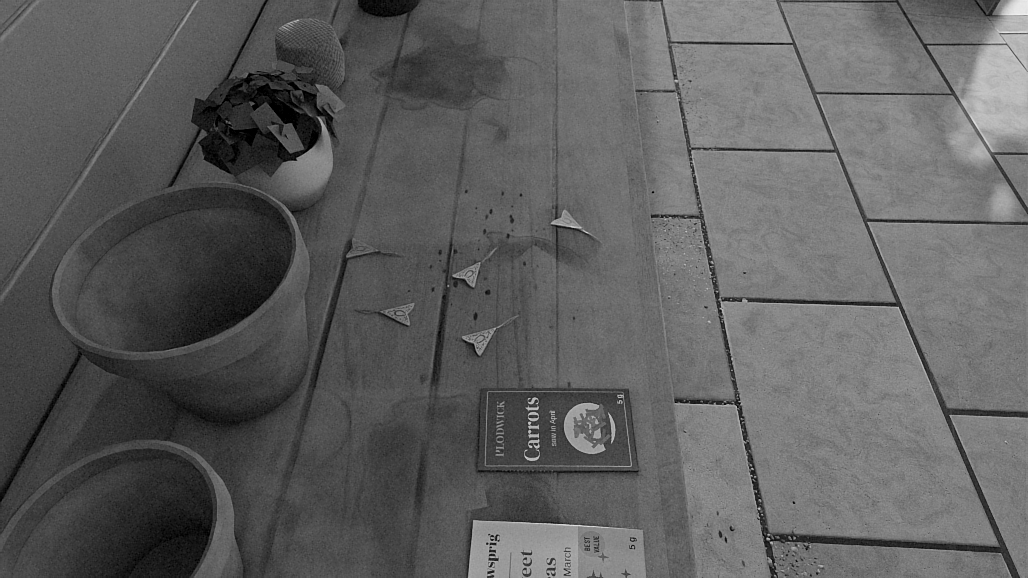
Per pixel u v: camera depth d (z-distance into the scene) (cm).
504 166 74.1
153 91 69.5
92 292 48.3
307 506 50.1
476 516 49.6
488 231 67.8
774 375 159.5
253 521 49.4
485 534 48.6
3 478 51.6
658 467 52.0
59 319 43.4
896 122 219.4
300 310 50.5
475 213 69.5
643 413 54.9
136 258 51.7
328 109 63.3
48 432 54.0
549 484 51.1
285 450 52.9
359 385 56.6
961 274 179.1
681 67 239.8
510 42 89.6
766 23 257.4
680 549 48.1
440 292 62.9
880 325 168.7
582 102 81.4
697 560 132.9
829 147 211.7
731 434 149.8
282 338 48.7
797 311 171.4
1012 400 155.7
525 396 55.6
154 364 42.2
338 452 52.8
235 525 49.2
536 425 53.9
